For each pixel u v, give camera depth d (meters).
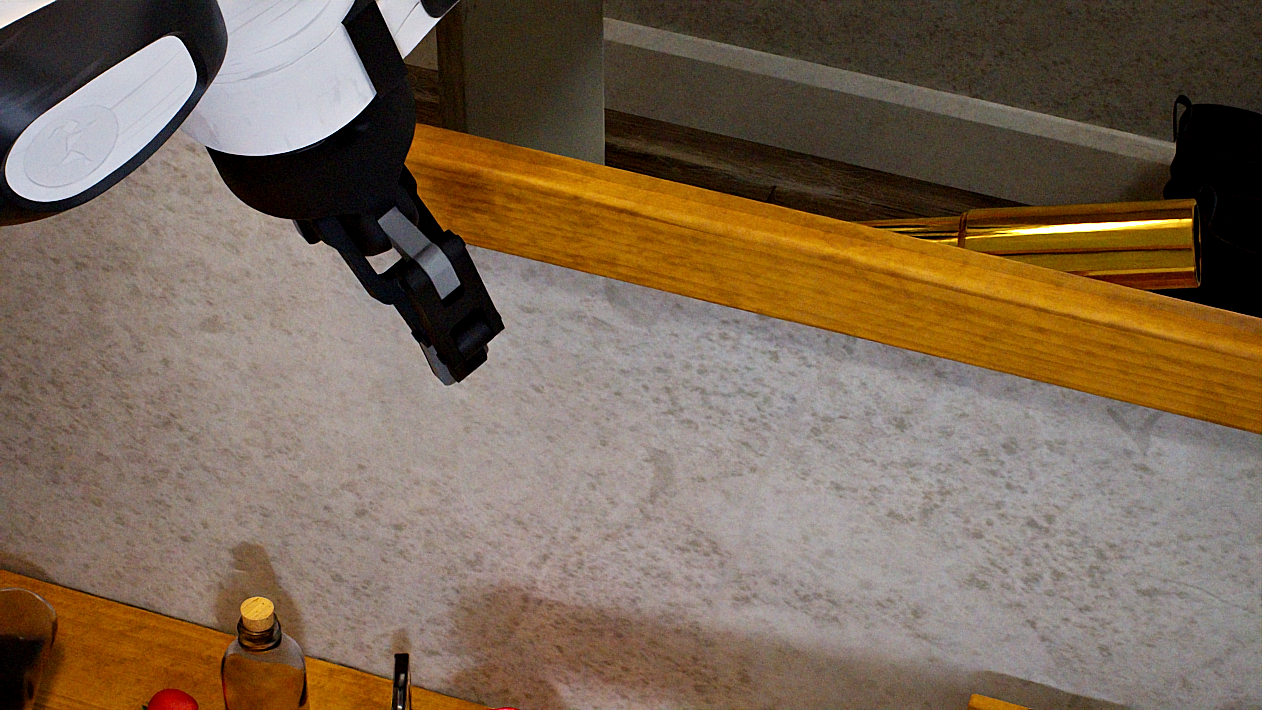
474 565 1.652
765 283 1.445
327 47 1.161
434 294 1.250
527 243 1.479
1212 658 1.517
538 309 1.534
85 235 1.610
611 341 1.530
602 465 1.580
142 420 1.674
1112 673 1.545
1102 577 1.511
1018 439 1.480
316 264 1.567
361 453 1.632
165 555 1.730
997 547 1.523
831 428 1.515
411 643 1.703
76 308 1.642
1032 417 1.470
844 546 1.556
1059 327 1.403
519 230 1.476
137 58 1.083
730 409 1.530
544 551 1.628
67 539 1.750
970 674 1.577
